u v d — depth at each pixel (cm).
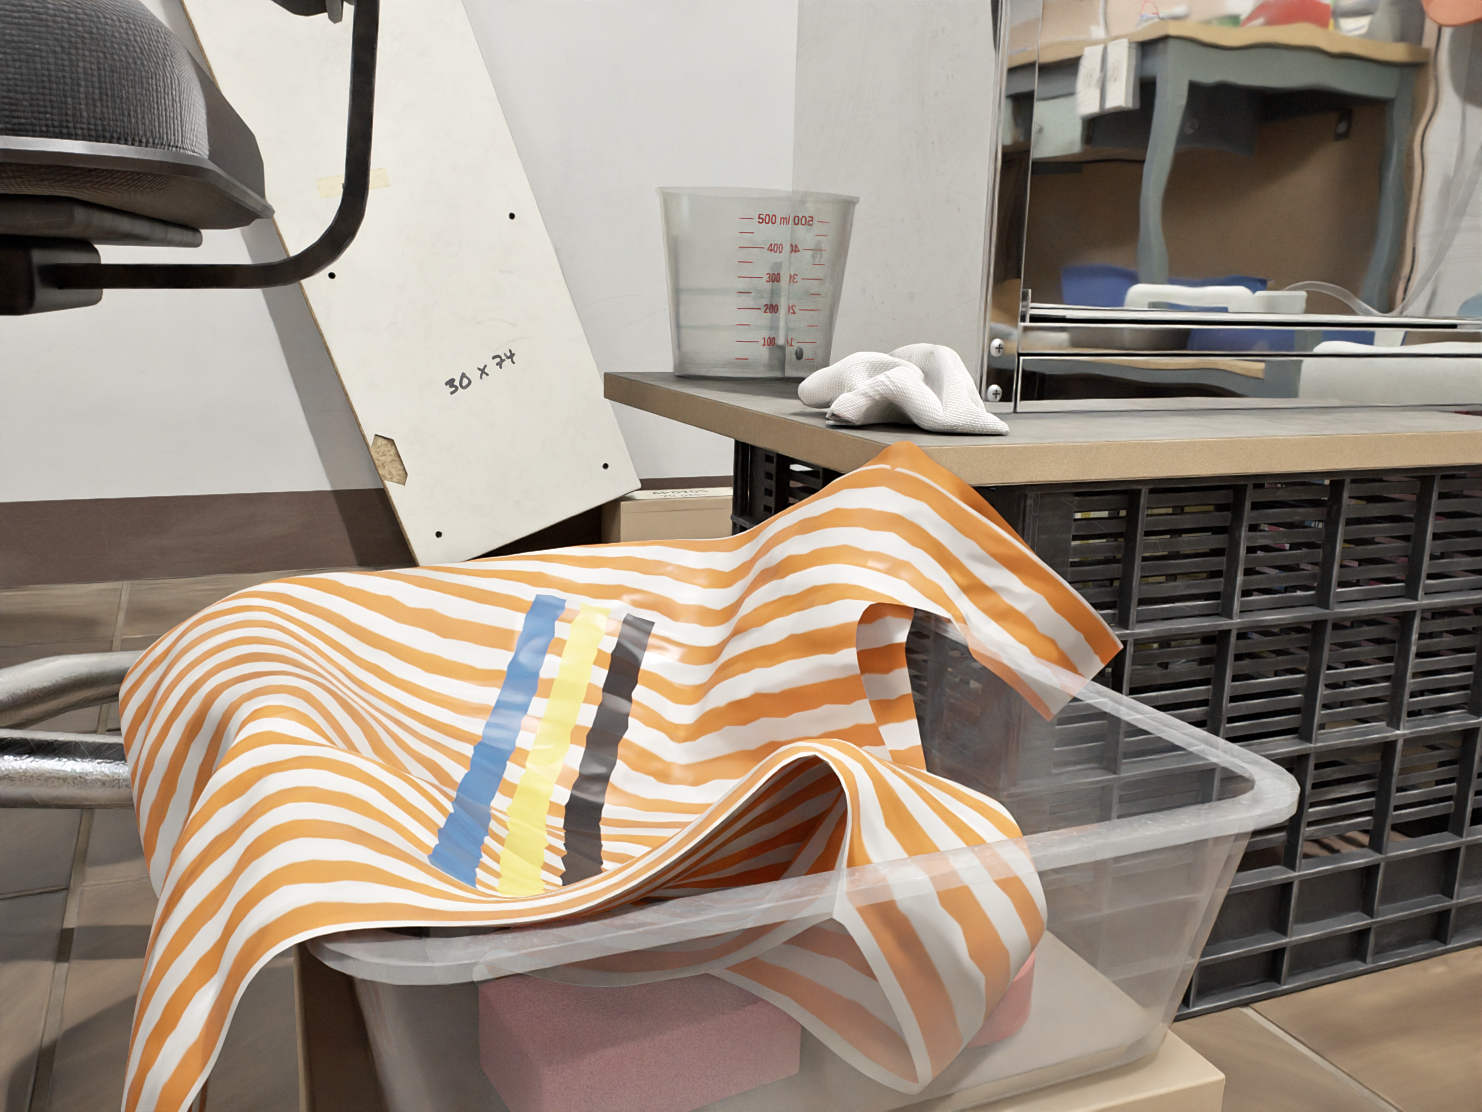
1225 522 62.1
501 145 154.4
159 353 149.3
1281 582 64.4
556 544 172.8
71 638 128.8
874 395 56.2
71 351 145.7
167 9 142.6
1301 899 69.7
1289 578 64.5
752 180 173.1
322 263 63.1
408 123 150.1
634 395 81.9
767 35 169.9
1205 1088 35.8
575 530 173.4
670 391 75.8
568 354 160.1
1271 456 59.7
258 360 153.6
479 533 158.0
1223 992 68.5
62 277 60.1
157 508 152.5
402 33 148.8
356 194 62.9
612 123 164.3
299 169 146.0
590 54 161.4
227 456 154.4
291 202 146.0
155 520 152.7
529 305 157.6
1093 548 59.3
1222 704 63.4
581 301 167.4
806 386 61.8
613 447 163.5
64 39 41.6
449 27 150.8
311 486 158.9
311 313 148.7
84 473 148.7
